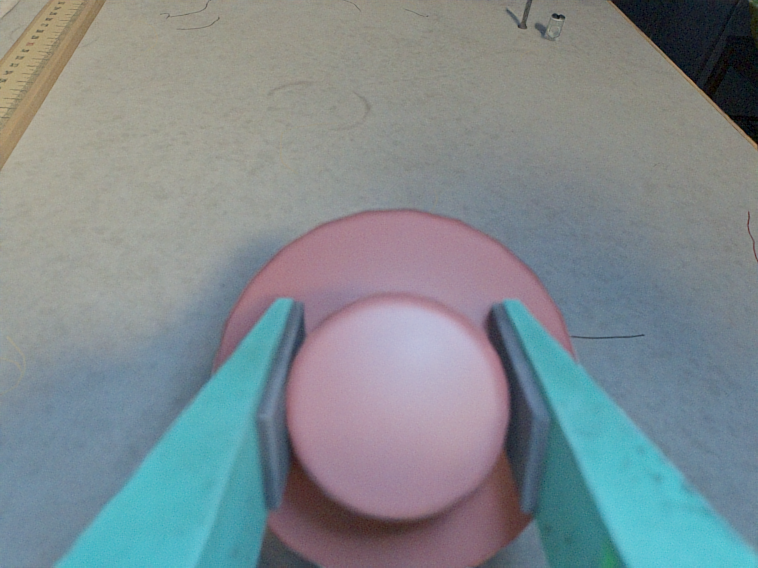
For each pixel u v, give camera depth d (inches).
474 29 19.00
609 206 12.54
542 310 4.33
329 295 4.31
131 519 2.07
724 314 10.48
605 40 19.48
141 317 9.08
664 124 15.55
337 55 16.54
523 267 4.39
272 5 18.71
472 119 14.68
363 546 4.14
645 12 97.41
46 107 13.08
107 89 13.91
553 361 3.11
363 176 12.41
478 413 3.07
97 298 9.26
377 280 4.30
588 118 15.35
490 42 18.35
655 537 1.99
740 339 10.07
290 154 12.73
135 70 14.72
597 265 11.09
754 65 70.03
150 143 12.48
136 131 12.76
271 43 16.67
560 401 2.76
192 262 10.05
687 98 16.87
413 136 13.79
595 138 14.62
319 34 17.46
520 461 3.05
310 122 13.77
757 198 13.38
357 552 4.15
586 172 13.43
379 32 18.03
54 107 13.11
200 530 2.03
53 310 9.00
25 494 6.97
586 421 2.61
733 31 80.12
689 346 9.82
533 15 20.49
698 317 10.35
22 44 14.33
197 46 16.05
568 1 21.96
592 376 9.15
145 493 2.20
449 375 3.09
